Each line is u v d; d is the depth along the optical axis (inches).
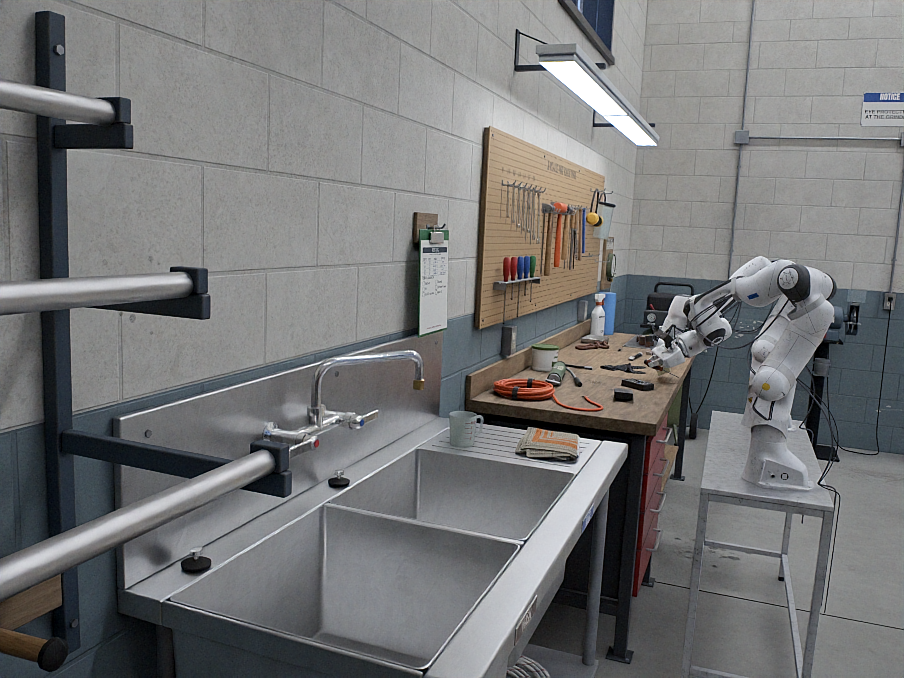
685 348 109.67
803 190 226.61
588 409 107.94
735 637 116.50
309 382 69.68
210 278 56.77
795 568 142.37
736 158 232.41
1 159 39.93
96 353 47.29
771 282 97.85
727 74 230.51
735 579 136.76
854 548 152.90
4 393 41.47
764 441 96.75
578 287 174.44
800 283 92.17
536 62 130.19
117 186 47.56
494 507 83.49
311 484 71.73
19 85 34.38
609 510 109.27
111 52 46.02
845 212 223.15
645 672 106.10
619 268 233.02
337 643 66.56
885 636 118.23
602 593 111.09
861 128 219.01
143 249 50.17
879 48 214.88
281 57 62.28
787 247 230.07
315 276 70.54
